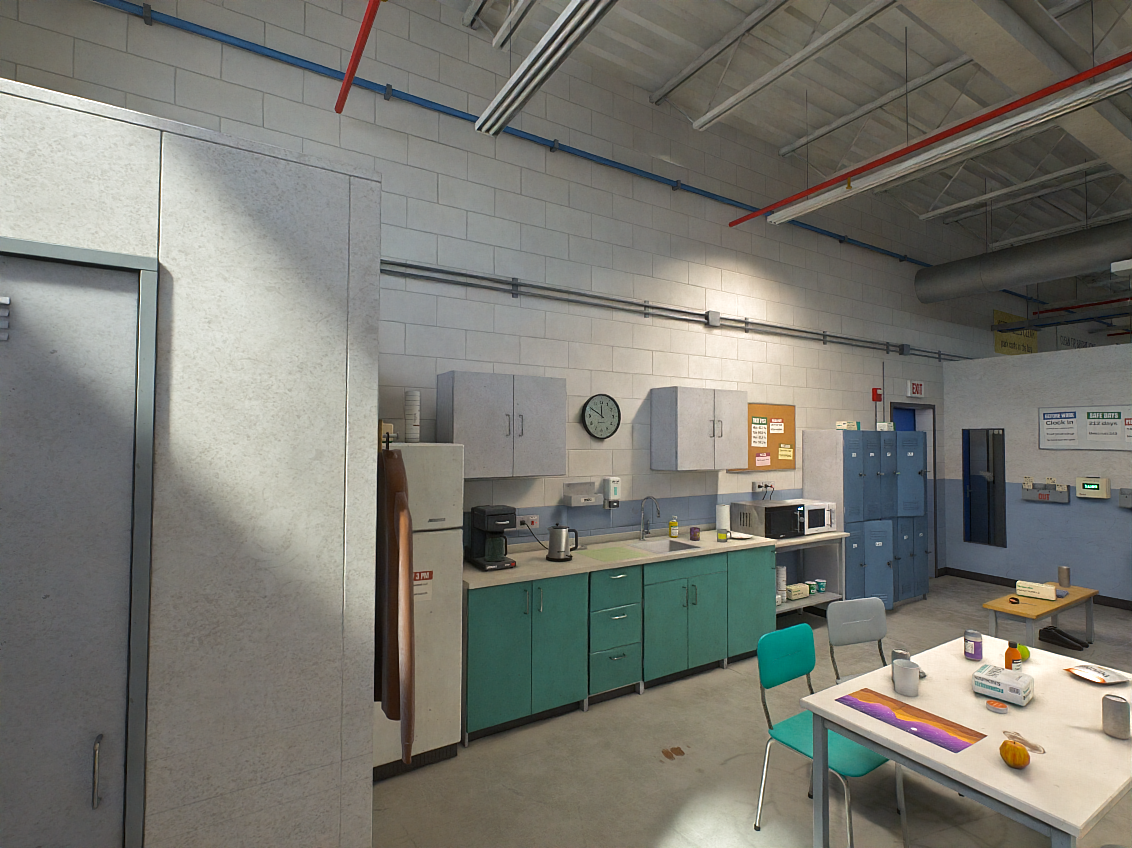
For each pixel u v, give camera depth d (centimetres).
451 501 292.3
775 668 247.2
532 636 324.4
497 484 379.0
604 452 426.3
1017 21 298.7
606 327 430.0
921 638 474.1
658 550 429.2
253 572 130.3
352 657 141.4
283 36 315.9
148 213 121.4
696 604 387.9
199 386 125.6
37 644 110.9
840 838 236.5
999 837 237.6
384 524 156.5
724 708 349.6
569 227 414.2
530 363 394.4
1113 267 481.0
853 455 520.5
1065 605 426.1
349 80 291.2
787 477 539.5
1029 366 628.4
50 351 112.9
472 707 304.2
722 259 499.0
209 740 125.1
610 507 417.6
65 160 114.4
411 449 281.9
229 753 127.0
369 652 143.5
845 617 297.7
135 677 117.8
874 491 537.5
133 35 280.0
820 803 202.4
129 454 119.2
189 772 123.0
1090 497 581.8
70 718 113.2
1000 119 488.6
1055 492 600.0
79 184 115.5
